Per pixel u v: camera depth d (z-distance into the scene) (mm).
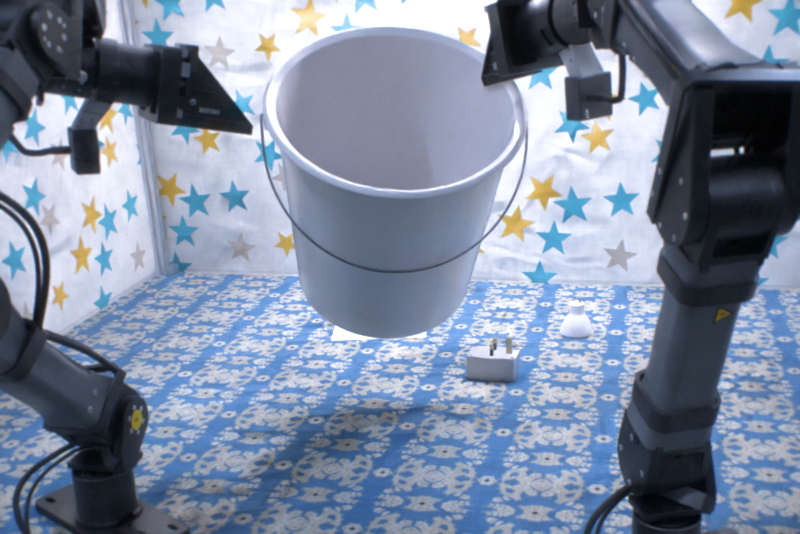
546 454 1135
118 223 1751
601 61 1582
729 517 992
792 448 1123
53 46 842
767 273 1641
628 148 1621
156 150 1821
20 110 822
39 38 824
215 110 994
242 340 1534
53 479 1133
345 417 1253
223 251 1864
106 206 1710
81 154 936
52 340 863
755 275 732
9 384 860
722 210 685
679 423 814
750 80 655
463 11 1605
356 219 999
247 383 1372
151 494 1089
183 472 1134
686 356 774
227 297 1741
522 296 1673
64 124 1580
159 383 1386
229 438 1212
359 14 1646
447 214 1004
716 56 693
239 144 1779
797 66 679
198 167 1814
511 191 1692
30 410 1319
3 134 802
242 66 1725
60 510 1045
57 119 1561
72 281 1619
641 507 872
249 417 1266
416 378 1361
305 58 1077
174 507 1060
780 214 696
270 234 1828
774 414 1206
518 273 1742
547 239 1708
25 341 840
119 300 1753
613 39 812
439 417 1241
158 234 1861
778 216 697
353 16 1649
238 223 1835
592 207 1669
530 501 1038
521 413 1241
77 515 1022
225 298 1736
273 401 1310
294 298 1719
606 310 1588
